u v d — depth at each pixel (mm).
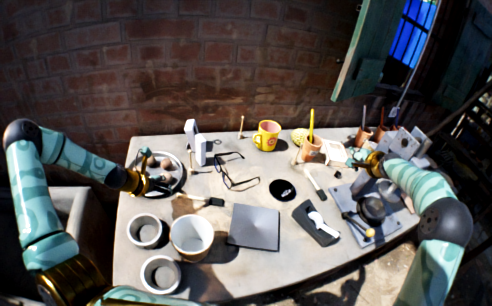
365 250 550
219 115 891
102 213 993
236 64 759
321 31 738
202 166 749
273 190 700
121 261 435
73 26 485
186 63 707
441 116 1472
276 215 612
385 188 578
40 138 223
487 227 1480
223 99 845
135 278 411
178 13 583
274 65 799
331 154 858
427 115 1370
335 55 826
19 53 440
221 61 734
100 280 180
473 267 1081
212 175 723
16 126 183
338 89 715
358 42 595
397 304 139
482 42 763
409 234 1486
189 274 452
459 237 124
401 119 1284
